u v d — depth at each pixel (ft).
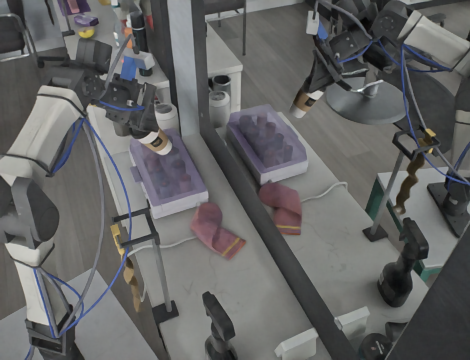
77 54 2.689
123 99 2.958
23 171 2.180
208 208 4.094
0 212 2.252
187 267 3.714
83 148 9.017
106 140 5.935
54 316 2.675
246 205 4.098
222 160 4.426
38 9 11.051
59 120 2.406
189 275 3.660
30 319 2.712
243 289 3.574
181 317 3.398
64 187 8.243
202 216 3.975
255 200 3.805
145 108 3.021
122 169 4.537
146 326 6.340
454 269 1.730
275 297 3.527
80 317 2.693
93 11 7.087
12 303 6.557
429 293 1.923
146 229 3.993
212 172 4.523
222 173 4.515
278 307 3.467
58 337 2.697
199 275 3.661
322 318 3.155
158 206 3.951
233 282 3.618
